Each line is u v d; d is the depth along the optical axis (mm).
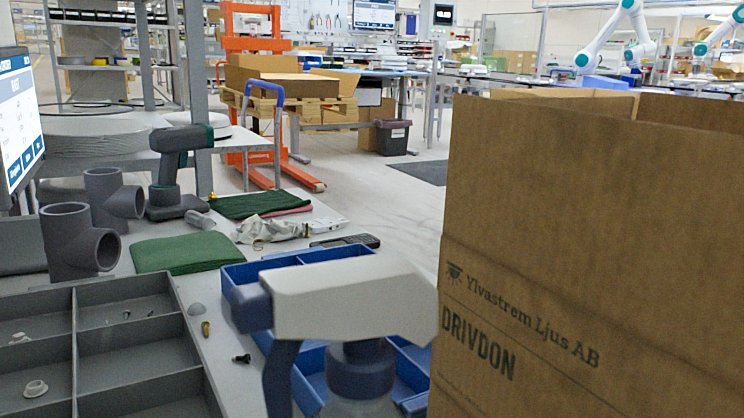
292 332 215
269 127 7757
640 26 5545
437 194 4595
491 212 323
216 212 1093
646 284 238
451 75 6452
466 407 372
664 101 421
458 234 355
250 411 512
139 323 598
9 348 539
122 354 587
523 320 310
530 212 295
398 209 4126
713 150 206
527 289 305
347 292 224
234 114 4981
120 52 5154
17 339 601
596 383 269
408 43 11842
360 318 231
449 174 355
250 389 544
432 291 249
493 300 332
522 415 321
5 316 638
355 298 227
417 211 4096
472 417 367
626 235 244
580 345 276
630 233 242
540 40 5614
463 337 364
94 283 677
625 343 252
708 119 393
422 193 4606
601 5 14564
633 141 235
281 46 4934
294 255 791
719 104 385
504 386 333
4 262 778
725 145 202
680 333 227
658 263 232
